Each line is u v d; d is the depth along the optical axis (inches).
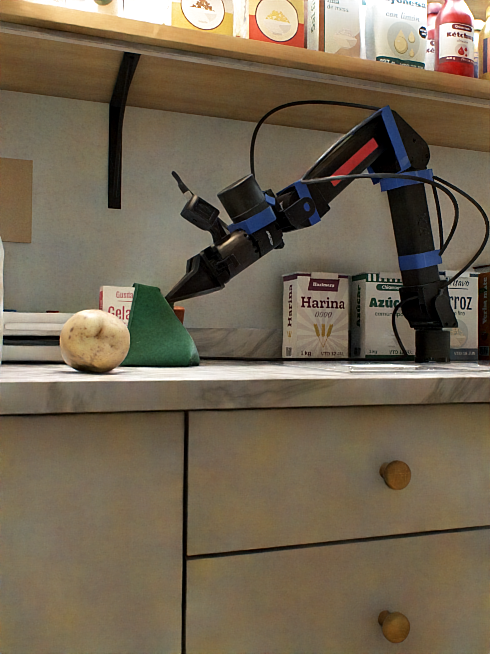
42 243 43.69
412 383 26.70
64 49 36.69
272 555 25.43
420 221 42.10
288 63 38.21
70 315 34.91
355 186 51.59
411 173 41.52
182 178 46.93
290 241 49.69
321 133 50.64
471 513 28.55
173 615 24.11
